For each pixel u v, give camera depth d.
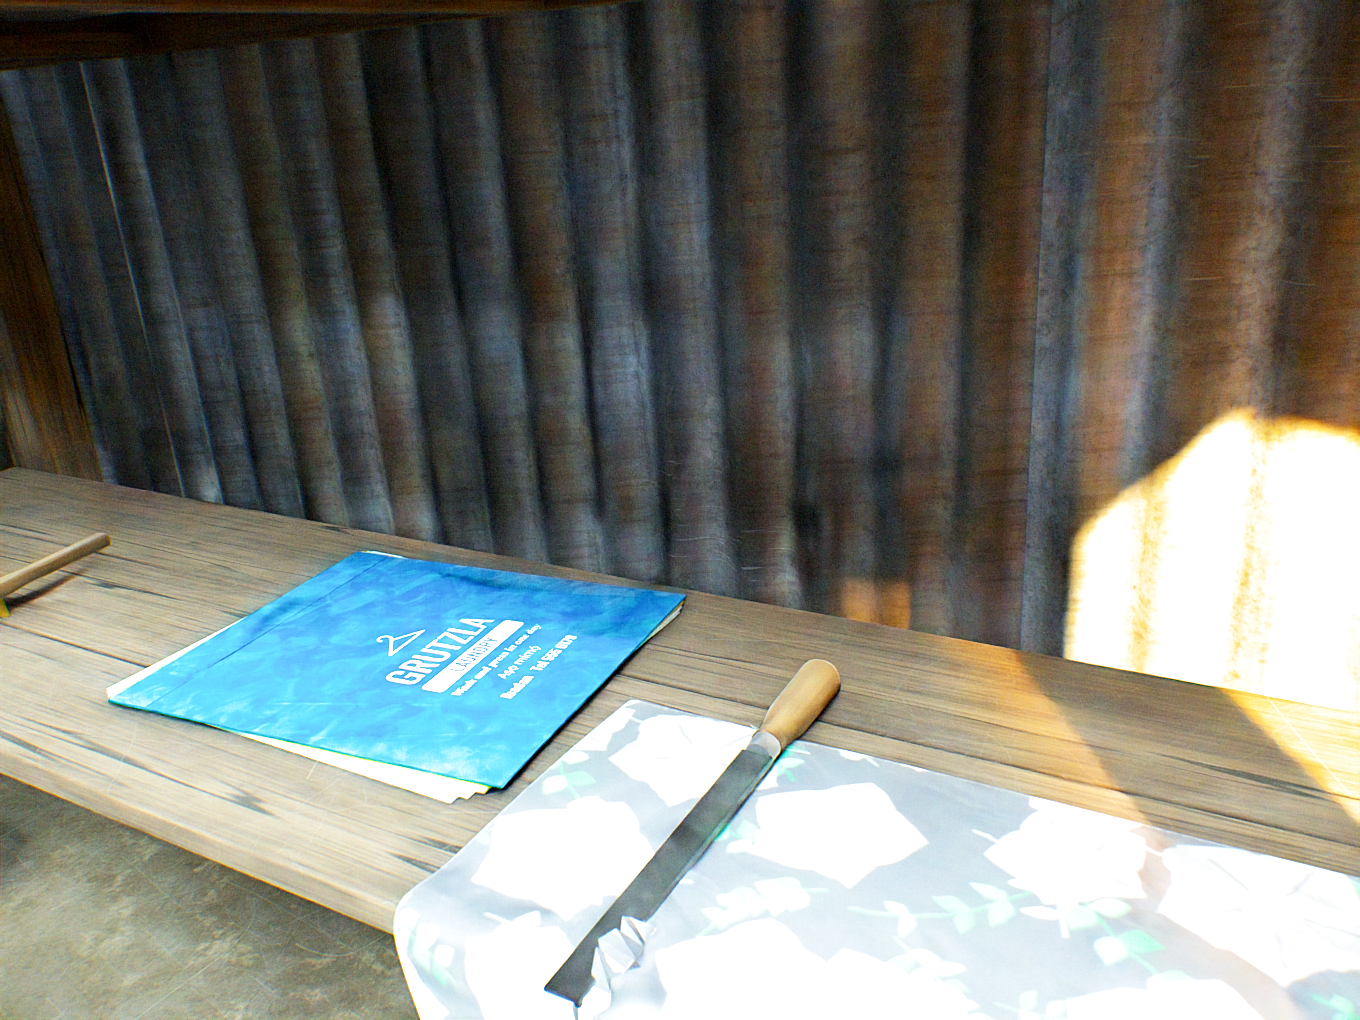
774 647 0.820
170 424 1.507
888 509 1.025
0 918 0.937
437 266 1.204
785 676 0.780
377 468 1.368
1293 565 0.869
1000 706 0.726
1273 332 0.823
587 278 1.097
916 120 0.892
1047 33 0.841
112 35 1.044
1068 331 0.889
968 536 0.996
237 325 1.378
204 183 1.314
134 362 1.516
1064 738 0.688
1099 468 0.921
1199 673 0.947
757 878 0.587
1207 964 0.513
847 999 0.508
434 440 1.274
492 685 0.778
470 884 0.597
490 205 1.141
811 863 0.596
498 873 0.605
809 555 1.083
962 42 0.870
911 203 0.916
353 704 0.766
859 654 0.802
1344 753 0.655
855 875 0.584
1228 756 0.660
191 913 0.927
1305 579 0.874
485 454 1.243
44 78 1.418
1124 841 0.595
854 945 0.538
